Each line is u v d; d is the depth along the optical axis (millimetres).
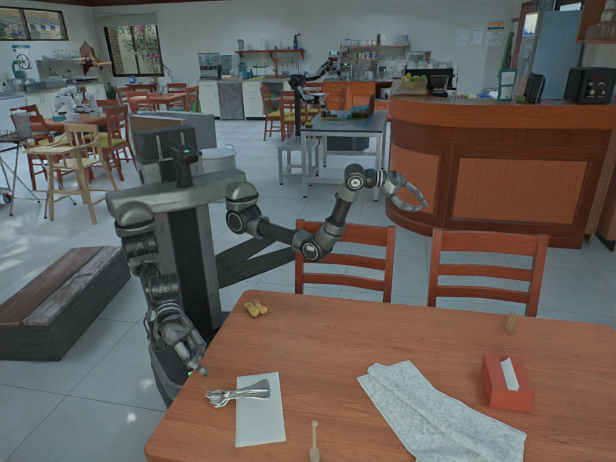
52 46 8697
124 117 5390
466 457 881
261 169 5752
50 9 8587
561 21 4632
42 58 8477
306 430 978
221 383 1119
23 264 3379
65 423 1937
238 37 9257
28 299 2433
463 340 1255
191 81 9886
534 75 3147
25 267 3332
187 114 5061
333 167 5756
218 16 9168
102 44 9983
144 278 1504
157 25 9527
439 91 4210
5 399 2079
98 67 9512
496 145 3202
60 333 2326
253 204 1812
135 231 1534
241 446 942
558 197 3277
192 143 1737
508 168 3269
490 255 3327
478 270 1643
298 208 4370
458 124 3190
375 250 3455
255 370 1161
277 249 3515
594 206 3325
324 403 1049
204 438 964
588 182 3182
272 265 3254
